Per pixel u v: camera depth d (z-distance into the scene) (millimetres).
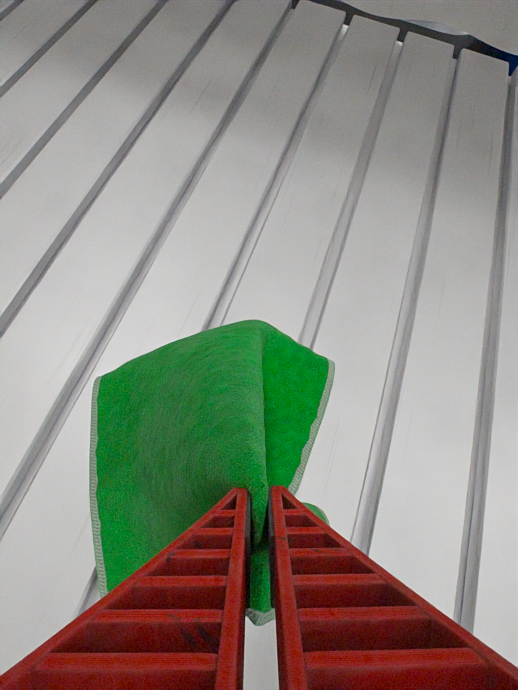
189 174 331
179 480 167
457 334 291
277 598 90
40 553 211
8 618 198
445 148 373
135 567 204
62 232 299
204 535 105
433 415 264
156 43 395
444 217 337
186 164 333
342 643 75
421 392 270
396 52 450
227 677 62
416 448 254
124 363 249
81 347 259
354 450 250
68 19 400
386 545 229
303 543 106
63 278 278
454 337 290
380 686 64
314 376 259
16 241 287
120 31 397
